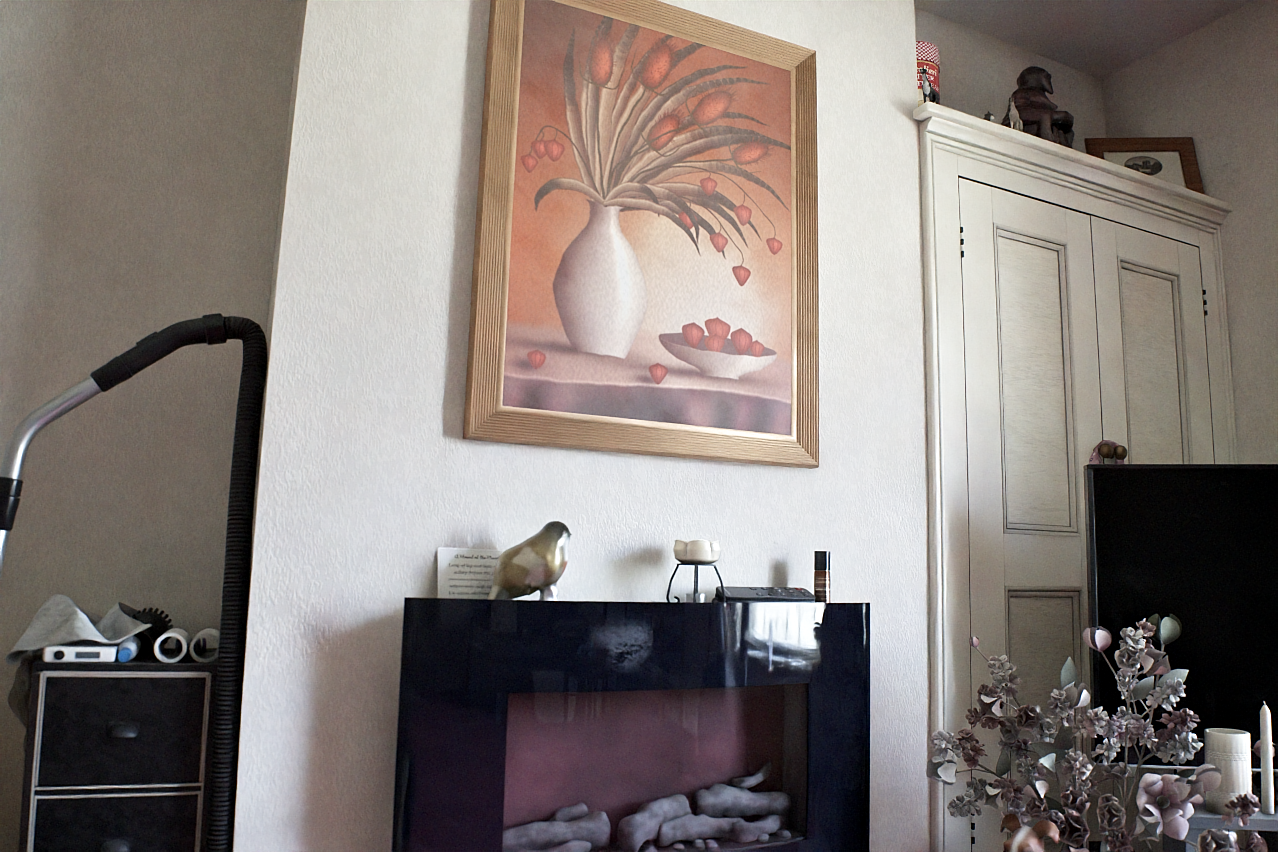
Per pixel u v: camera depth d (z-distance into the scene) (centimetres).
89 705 137.1
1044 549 218.4
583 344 172.1
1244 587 181.7
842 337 200.7
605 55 181.7
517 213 169.6
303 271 153.6
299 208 154.5
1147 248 250.1
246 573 147.3
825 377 197.4
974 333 216.9
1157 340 248.5
